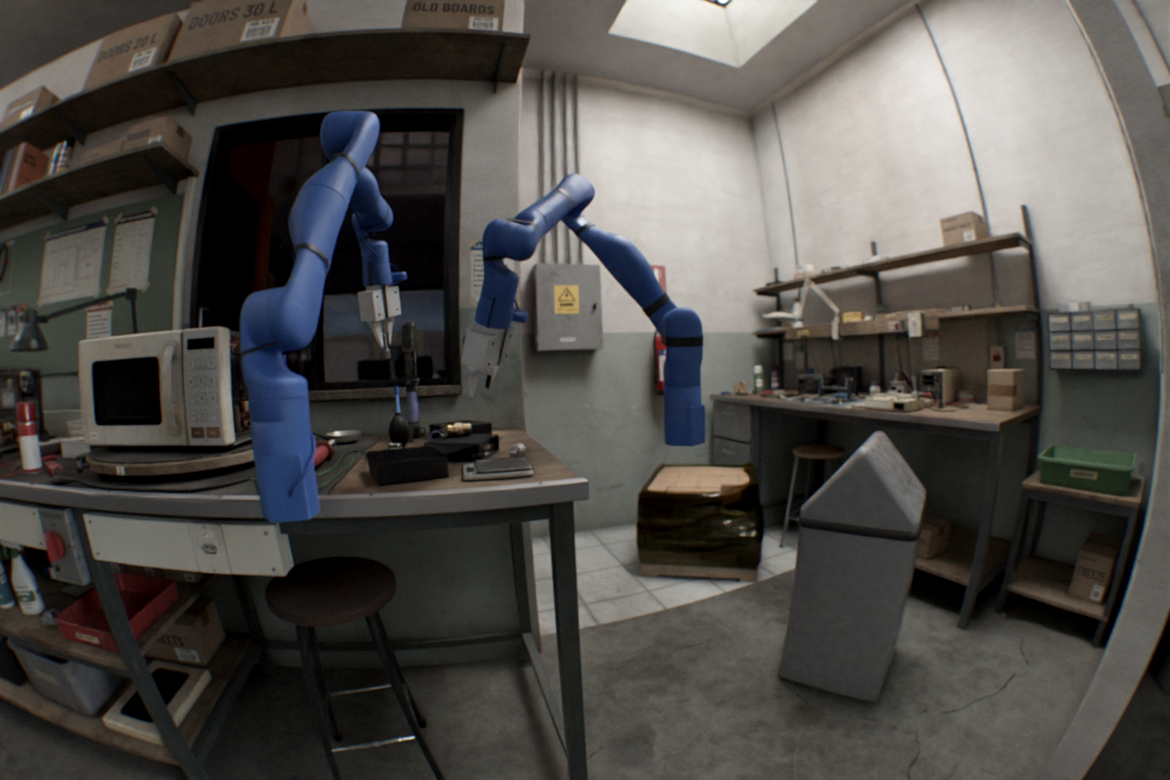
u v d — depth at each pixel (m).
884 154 2.055
